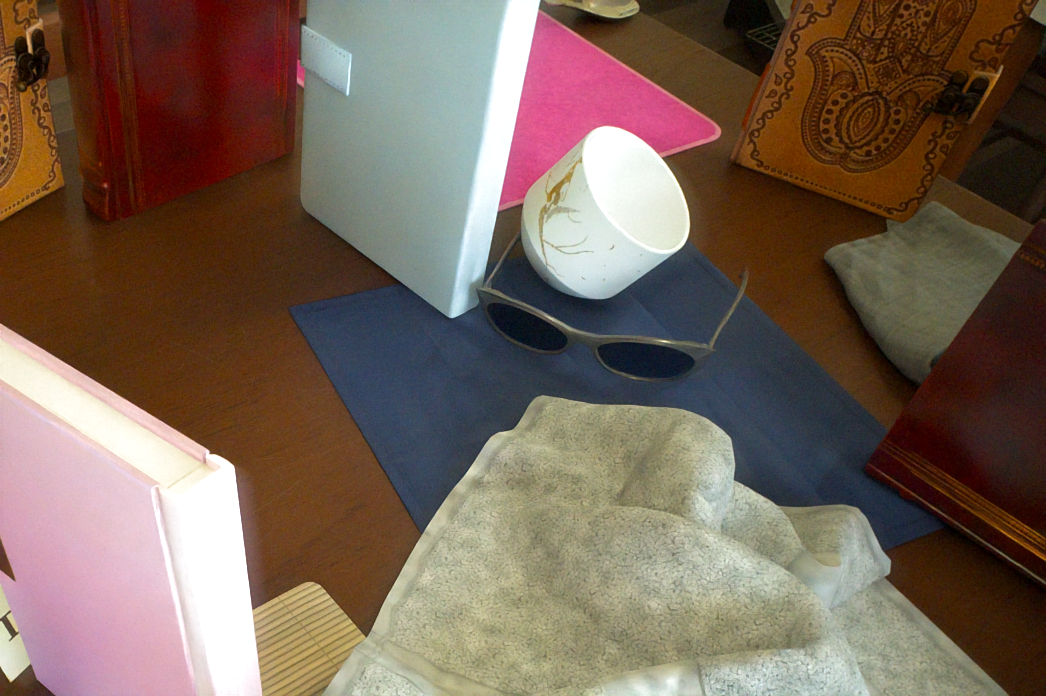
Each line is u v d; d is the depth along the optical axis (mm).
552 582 474
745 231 692
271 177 700
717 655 428
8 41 586
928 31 630
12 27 583
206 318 602
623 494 494
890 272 640
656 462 474
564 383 582
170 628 300
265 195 686
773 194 723
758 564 428
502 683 450
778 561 465
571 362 594
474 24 491
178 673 316
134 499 267
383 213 613
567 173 571
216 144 670
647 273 654
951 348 478
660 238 613
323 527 506
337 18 564
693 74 830
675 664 410
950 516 521
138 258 634
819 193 726
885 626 482
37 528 332
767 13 2445
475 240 573
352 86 581
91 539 304
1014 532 497
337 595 480
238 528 275
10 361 303
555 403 538
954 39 626
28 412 284
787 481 543
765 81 699
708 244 680
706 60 847
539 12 883
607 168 619
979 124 1554
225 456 532
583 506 476
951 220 661
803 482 544
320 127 622
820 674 394
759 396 585
